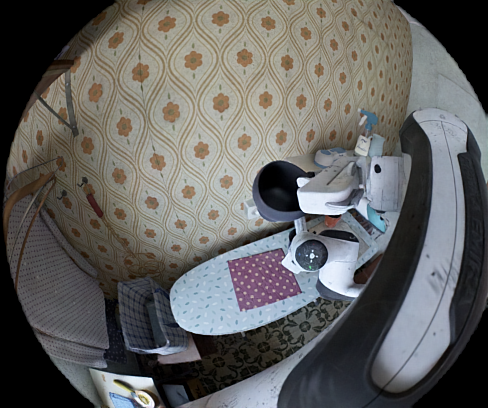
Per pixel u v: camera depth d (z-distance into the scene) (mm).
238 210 668
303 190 228
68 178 247
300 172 334
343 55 333
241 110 403
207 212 606
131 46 141
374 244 696
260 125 459
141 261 616
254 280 592
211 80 310
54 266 203
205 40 219
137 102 262
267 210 290
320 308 1258
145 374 597
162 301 570
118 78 187
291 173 355
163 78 253
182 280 574
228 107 383
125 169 357
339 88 442
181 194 505
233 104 382
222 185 555
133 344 372
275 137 509
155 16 101
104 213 394
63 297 193
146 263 638
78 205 314
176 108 325
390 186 169
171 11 108
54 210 246
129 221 467
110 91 197
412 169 54
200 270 613
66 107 127
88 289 363
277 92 398
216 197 578
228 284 578
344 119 558
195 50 232
